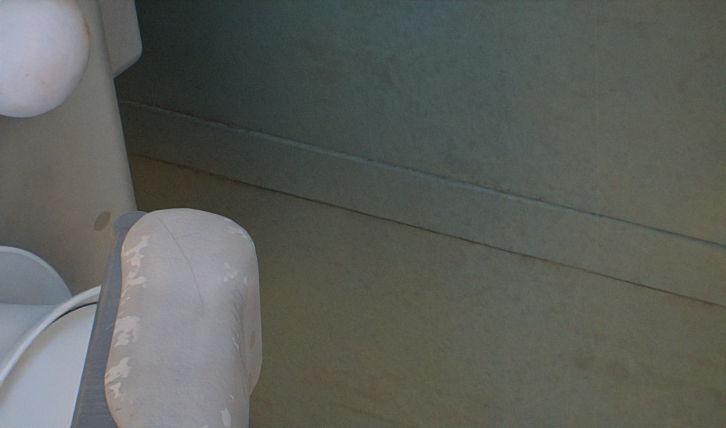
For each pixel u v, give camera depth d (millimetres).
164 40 676
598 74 582
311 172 669
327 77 643
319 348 720
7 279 494
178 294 156
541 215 623
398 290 680
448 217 646
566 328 646
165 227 162
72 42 477
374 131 645
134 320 152
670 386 634
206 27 661
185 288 156
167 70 683
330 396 731
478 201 634
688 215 592
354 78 637
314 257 694
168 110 694
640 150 589
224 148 687
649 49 567
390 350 699
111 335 152
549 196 619
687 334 618
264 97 664
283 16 639
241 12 649
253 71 661
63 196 537
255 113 671
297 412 747
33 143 520
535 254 633
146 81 693
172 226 163
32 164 521
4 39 468
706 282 601
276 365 739
